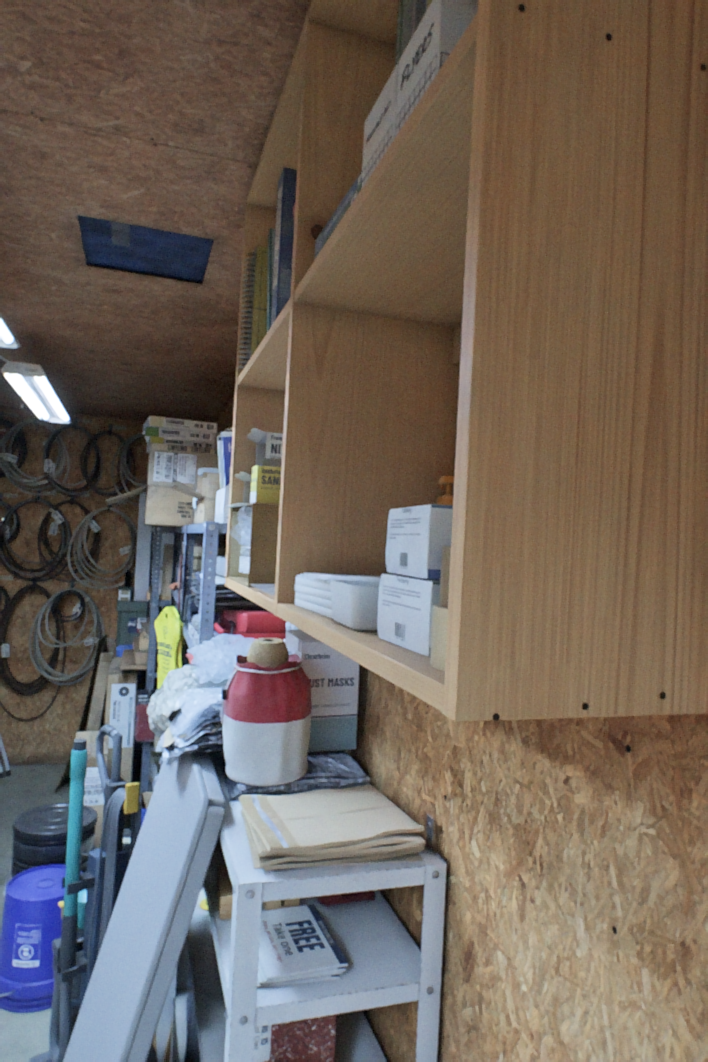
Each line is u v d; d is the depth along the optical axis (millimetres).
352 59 1057
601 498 484
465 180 663
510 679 462
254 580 1322
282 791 1289
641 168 494
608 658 486
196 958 1500
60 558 4626
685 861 623
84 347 3055
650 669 497
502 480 460
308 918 1170
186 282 2209
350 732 1454
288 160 1418
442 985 1065
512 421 462
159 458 2934
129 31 1118
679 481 504
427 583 590
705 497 512
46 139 1439
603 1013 716
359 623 730
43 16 1095
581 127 479
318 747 1432
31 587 4566
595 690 482
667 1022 633
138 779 4164
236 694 1258
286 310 1082
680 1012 619
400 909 1238
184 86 1247
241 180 1563
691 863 616
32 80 1252
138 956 1211
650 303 496
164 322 2636
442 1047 1054
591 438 481
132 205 1709
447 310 1026
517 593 463
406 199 705
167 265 2105
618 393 488
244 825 1155
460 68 509
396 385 1080
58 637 4673
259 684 1254
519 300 464
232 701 1259
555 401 472
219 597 2050
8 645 4477
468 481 453
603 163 484
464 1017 994
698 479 510
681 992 620
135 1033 1102
